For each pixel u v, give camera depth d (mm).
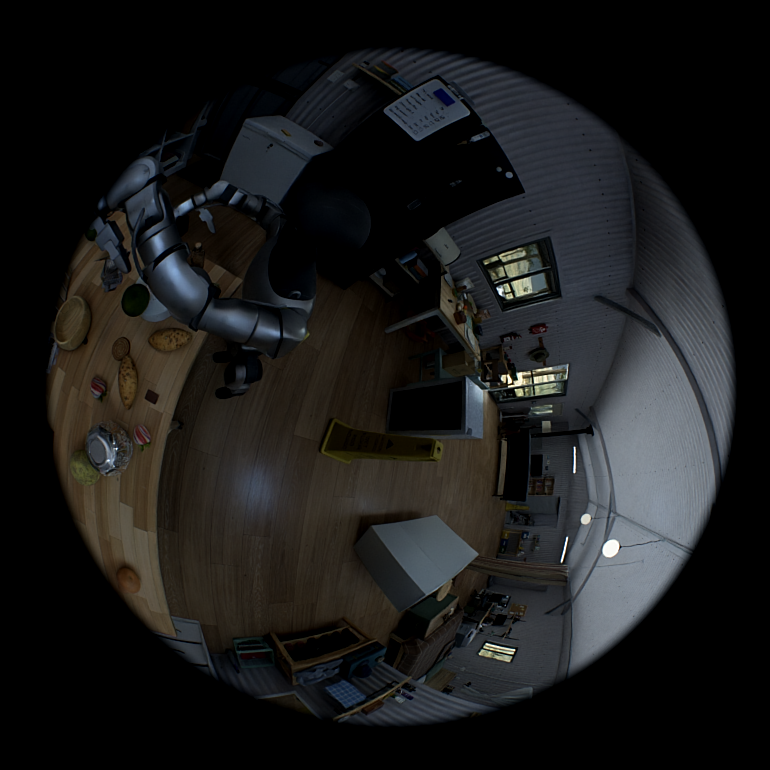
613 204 542
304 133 602
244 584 729
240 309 228
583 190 633
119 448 127
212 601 478
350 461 1617
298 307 337
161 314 241
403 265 1830
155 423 240
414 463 2303
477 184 722
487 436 4521
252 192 871
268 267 295
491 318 2611
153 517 174
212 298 196
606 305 1466
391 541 1390
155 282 106
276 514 1108
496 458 5055
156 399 241
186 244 121
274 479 1167
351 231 223
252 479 1054
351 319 1898
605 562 1770
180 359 301
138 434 186
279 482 1188
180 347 301
